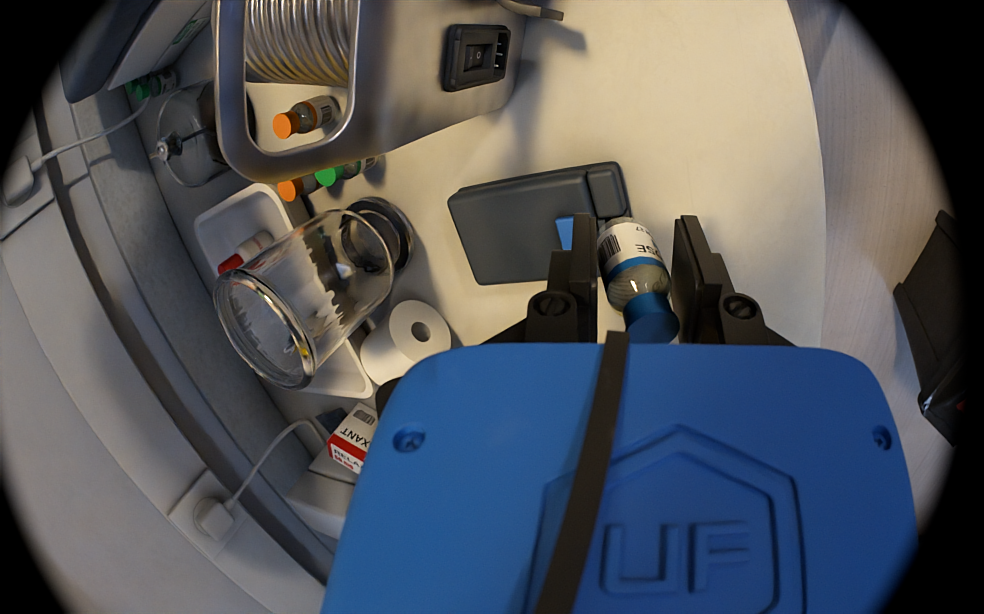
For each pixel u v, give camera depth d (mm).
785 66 146
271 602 497
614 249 144
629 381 71
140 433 380
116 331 398
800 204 183
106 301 386
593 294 116
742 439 58
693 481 56
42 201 262
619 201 214
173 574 420
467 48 151
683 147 200
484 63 173
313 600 560
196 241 446
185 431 475
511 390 74
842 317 960
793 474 51
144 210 409
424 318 333
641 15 167
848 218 814
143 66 255
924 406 547
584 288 114
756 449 56
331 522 465
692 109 186
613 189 211
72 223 336
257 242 359
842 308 948
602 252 149
